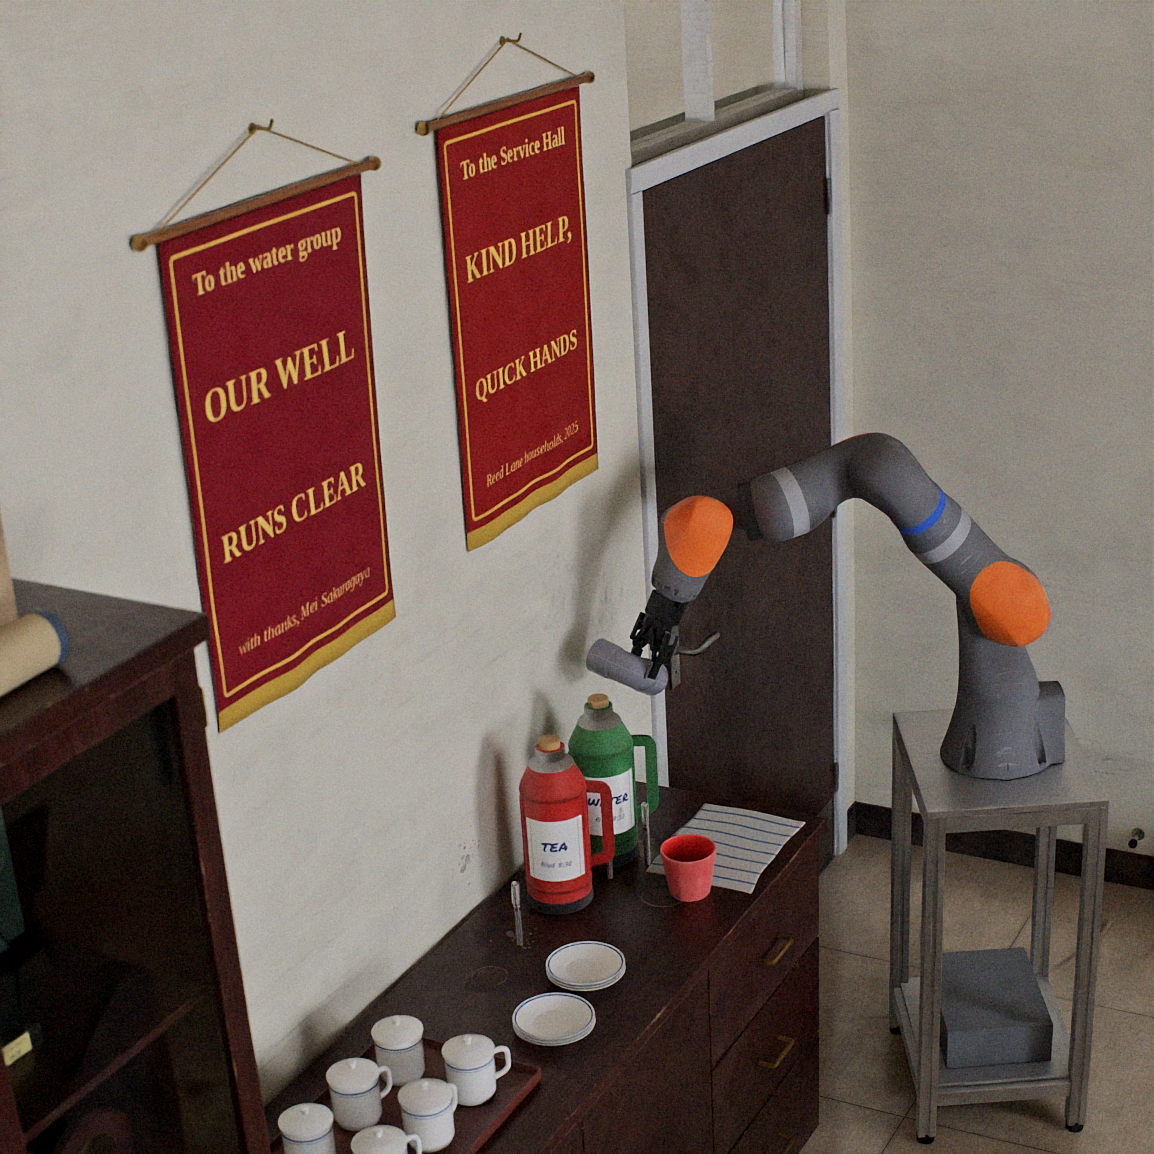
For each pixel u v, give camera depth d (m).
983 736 4.190
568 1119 3.208
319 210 3.091
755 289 4.624
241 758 3.127
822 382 5.065
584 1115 3.289
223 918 2.475
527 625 3.881
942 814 4.086
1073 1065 4.326
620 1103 3.410
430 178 3.373
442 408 3.508
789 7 4.789
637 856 3.983
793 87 4.861
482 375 3.586
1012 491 5.136
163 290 2.813
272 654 3.140
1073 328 4.901
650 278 4.147
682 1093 3.647
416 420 3.440
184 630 2.311
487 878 3.875
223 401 2.950
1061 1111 4.474
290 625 3.165
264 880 3.223
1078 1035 4.296
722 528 3.870
